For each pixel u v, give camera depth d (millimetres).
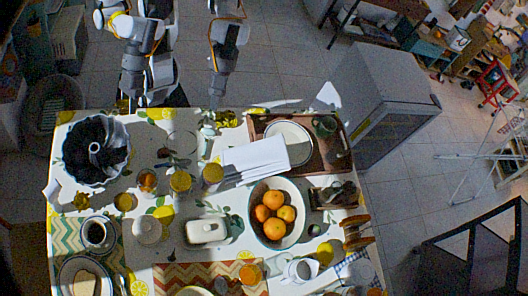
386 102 1423
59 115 954
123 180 946
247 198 1067
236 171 1030
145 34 755
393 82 1526
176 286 844
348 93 1687
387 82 1506
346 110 1717
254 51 2514
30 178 1427
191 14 2510
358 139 1666
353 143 1702
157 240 843
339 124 1310
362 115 1583
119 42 2124
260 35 2639
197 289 817
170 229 928
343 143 1299
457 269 1905
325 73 2665
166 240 907
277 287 948
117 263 810
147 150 1025
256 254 982
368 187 2228
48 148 1432
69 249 765
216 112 1146
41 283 875
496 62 3241
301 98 2424
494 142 3297
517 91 3043
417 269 1848
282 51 2624
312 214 1118
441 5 2838
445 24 3141
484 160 2998
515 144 2643
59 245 755
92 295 710
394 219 2170
